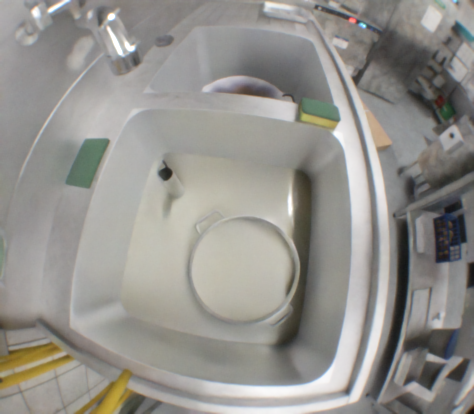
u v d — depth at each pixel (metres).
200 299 0.393
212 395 0.189
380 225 0.262
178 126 0.422
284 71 0.713
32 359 0.112
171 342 0.311
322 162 0.430
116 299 0.381
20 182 0.186
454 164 0.670
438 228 0.914
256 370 0.248
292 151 0.449
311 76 0.551
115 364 0.198
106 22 0.062
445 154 0.731
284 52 0.619
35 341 0.174
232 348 0.334
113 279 0.375
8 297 0.134
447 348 0.385
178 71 0.539
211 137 0.449
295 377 0.221
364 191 0.302
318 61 0.476
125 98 0.384
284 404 0.172
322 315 0.302
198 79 0.749
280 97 0.696
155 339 0.305
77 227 0.276
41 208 0.245
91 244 0.301
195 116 0.384
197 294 0.398
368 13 1.006
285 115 0.356
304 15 0.621
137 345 0.258
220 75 0.793
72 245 0.265
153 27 0.432
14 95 0.122
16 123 0.148
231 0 0.718
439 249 0.870
